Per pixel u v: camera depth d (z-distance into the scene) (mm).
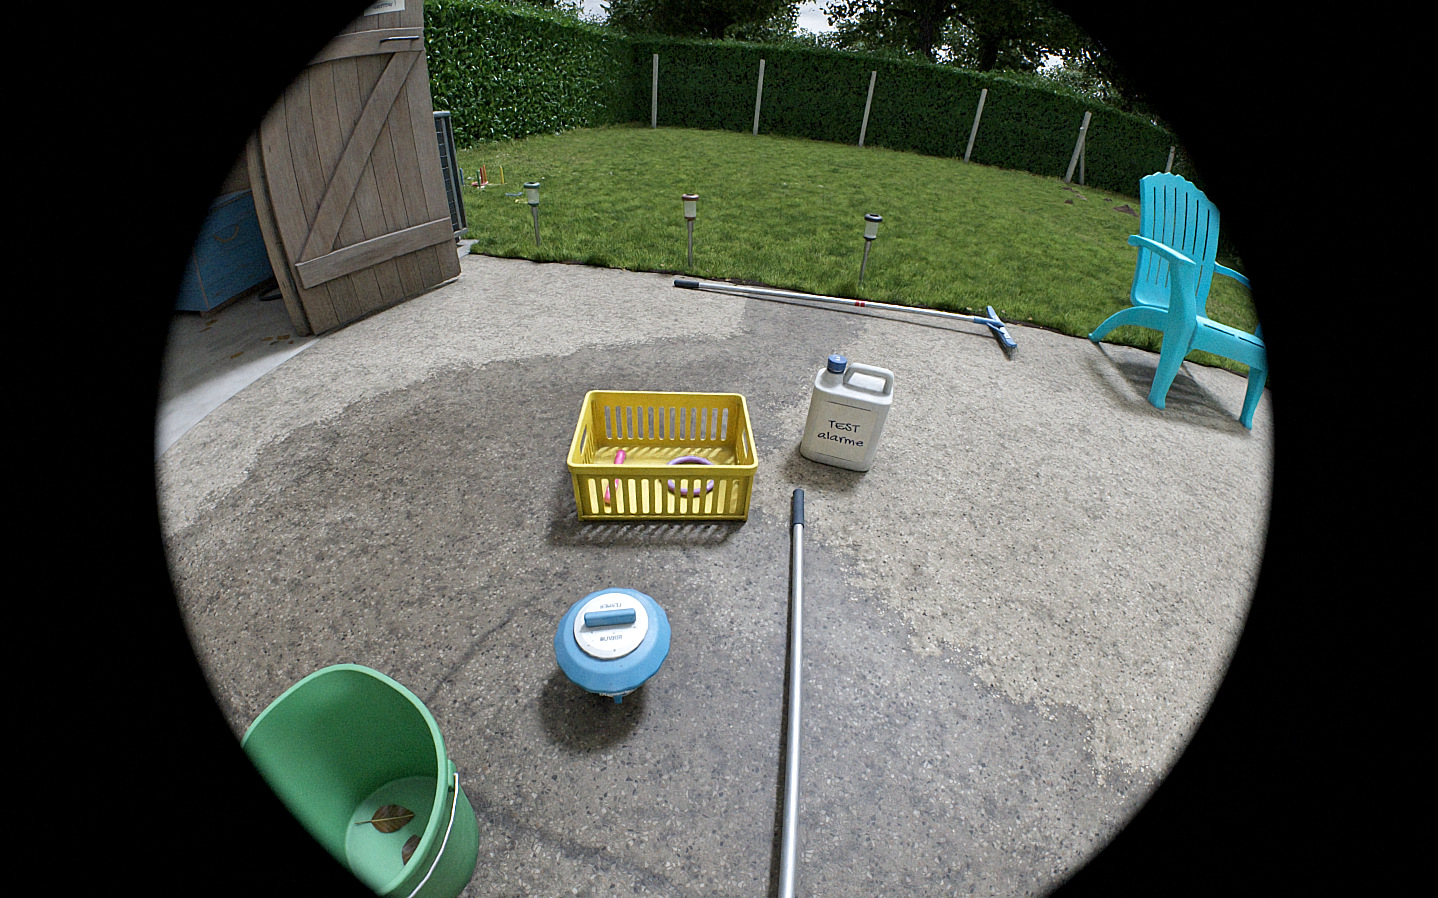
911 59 10524
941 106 10875
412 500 1099
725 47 11138
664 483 1029
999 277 2861
